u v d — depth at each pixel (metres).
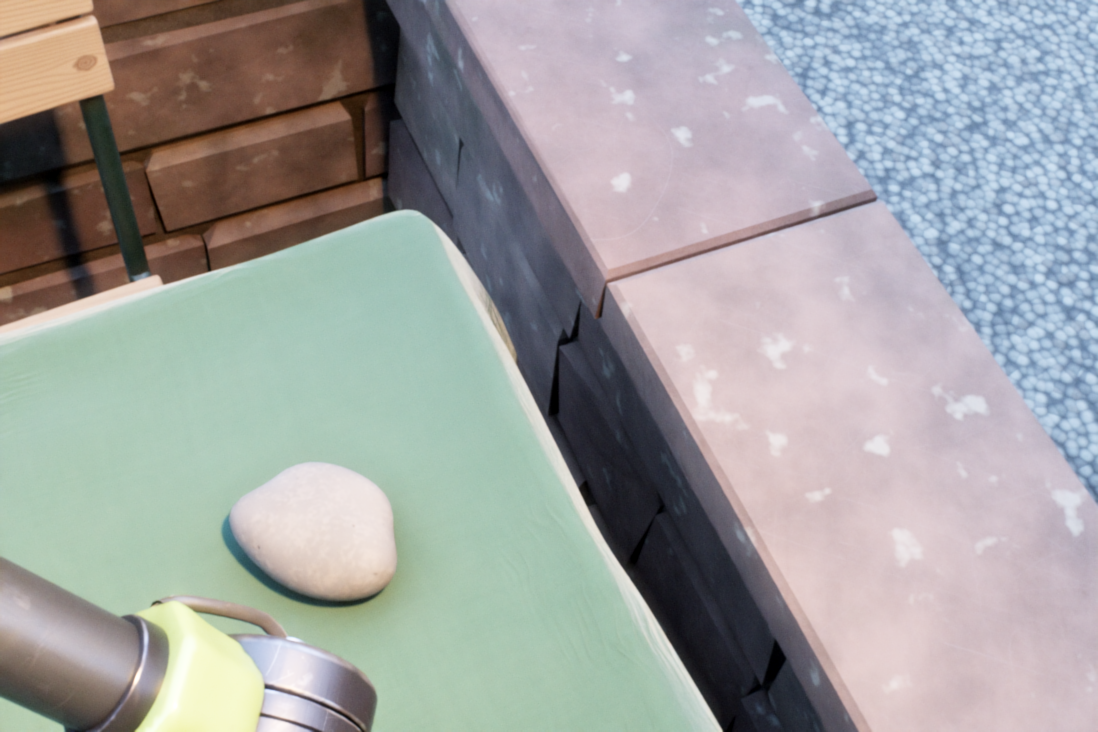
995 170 2.166
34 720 0.806
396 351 0.972
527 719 0.834
